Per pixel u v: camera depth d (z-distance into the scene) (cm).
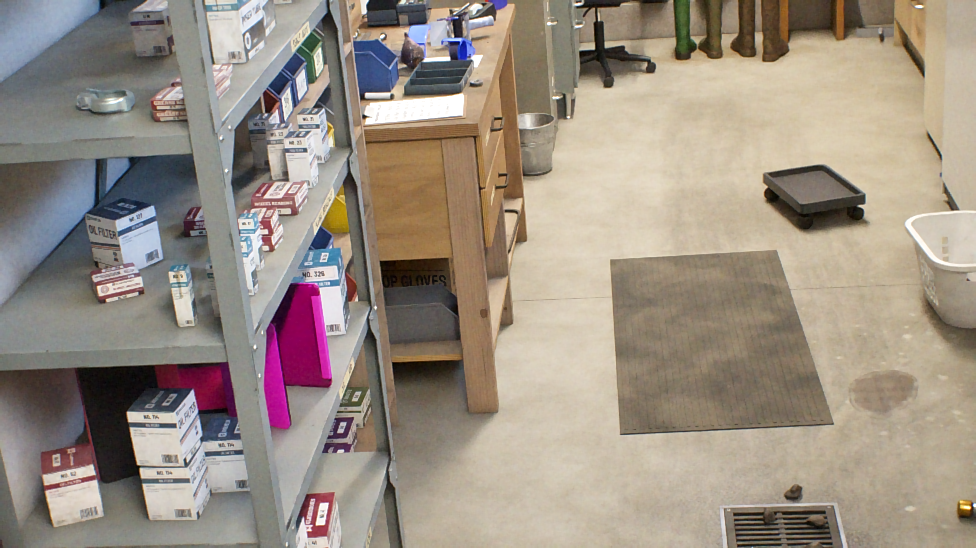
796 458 408.1
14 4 252.0
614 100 732.6
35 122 217.6
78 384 245.6
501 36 497.8
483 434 435.2
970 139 515.2
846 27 823.0
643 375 460.1
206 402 274.5
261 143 290.2
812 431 420.8
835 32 802.8
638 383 455.2
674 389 449.9
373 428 418.9
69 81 238.1
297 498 243.5
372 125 416.0
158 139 206.6
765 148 647.6
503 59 516.4
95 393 246.2
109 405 247.9
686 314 497.7
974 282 461.7
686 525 382.3
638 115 706.8
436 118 416.6
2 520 233.5
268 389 263.2
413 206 423.7
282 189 268.9
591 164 647.6
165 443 234.3
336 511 290.1
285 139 275.9
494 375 442.2
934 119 619.6
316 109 291.4
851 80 729.9
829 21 824.3
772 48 769.6
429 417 447.6
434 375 473.1
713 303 504.2
